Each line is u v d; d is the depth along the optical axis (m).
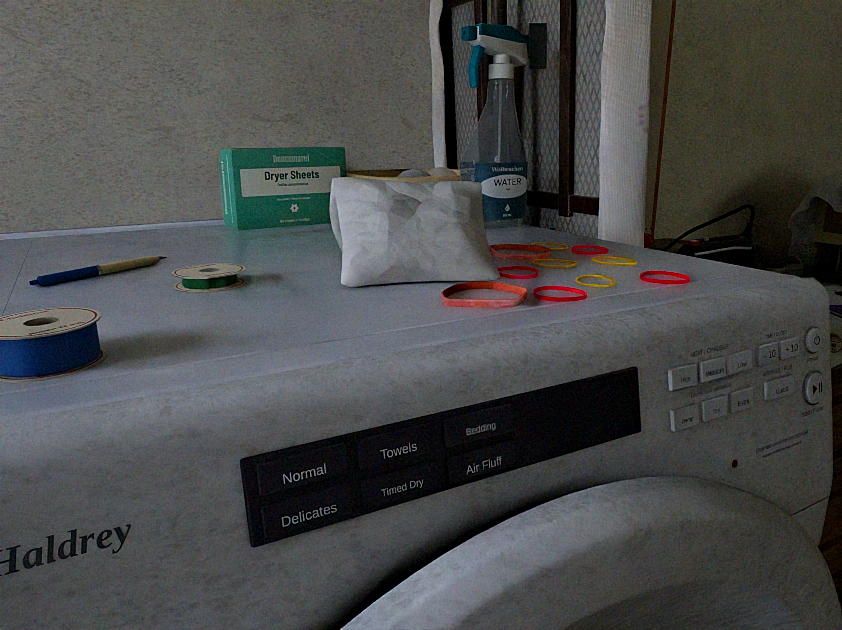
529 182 0.992
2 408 0.306
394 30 1.156
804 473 0.537
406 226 0.544
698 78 1.540
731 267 0.614
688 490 0.398
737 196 1.712
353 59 1.133
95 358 0.364
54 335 0.339
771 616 0.473
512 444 0.384
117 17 0.951
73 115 0.954
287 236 0.822
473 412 0.371
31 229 0.964
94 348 0.363
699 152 1.603
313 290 0.532
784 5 1.620
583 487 0.421
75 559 0.285
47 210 0.968
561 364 0.404
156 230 0.892
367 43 1.138
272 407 0.322
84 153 0.973
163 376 0.345
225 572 0.315
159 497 0.299
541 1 0.890
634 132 0.776
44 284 0.554
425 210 0.557
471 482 0.376
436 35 1.088
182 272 0.543
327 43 1.105
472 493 0.378
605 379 0.420
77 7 0.925
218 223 0.945
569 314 0.458
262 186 0.878
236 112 1.062
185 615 0.307
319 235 0.828
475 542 0.343
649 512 0.373
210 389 0.324
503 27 0.807
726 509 0.408
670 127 1.535
